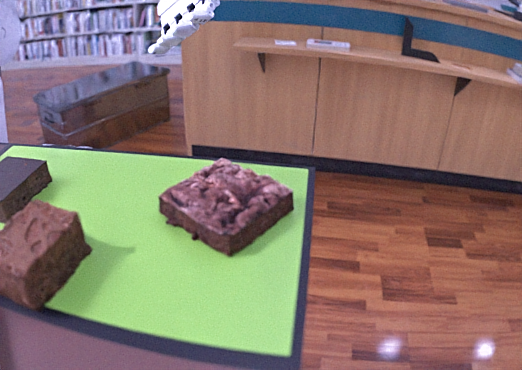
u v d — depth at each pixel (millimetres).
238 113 1882
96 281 251
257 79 1776
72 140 1966
